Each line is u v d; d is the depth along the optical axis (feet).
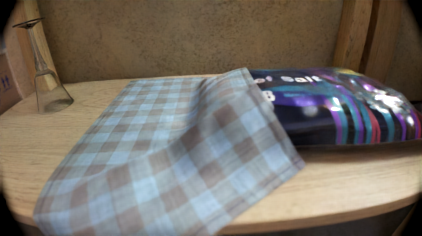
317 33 1.619
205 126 0.702
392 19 1.417
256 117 0.693
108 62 1.695
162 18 1.540
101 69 1.723
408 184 0.577
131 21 1.540
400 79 1.833
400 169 0.643
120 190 0.585
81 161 0.762
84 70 1.720
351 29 1.374
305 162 0.722
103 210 0.547
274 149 0.693
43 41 1.459
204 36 1.618
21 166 0.733
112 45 1.626
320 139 0.695
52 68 1.578
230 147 0.686
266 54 1.702
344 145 0.695
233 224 0.535
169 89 1.397
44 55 1.478
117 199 0.569
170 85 1.462
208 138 0.689
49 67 1.541
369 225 1.140
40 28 1.413
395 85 1.866
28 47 1.359
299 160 0.688
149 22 1.550
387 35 1.486
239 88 0.913
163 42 1.631
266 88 0.871
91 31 1.560
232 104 0.704
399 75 1.811
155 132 0.929
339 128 0.686
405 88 1.884
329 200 0.572
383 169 0.656
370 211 0.547
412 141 0.694
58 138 0.916
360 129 0.684
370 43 1.544
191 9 1.515
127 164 0.636
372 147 0.709
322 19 1.562
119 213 0.546
